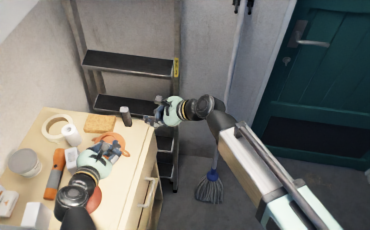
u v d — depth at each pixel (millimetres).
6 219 797
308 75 1270
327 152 1742
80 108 1341
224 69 1198
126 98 1278
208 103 652
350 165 1794
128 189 849
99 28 1137
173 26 1064
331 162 1805
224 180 1796
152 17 1048
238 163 542
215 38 1075
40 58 992
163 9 1012
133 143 946
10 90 867
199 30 1058
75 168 809
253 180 506
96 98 1286
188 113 695
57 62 1099
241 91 1293
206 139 1698
